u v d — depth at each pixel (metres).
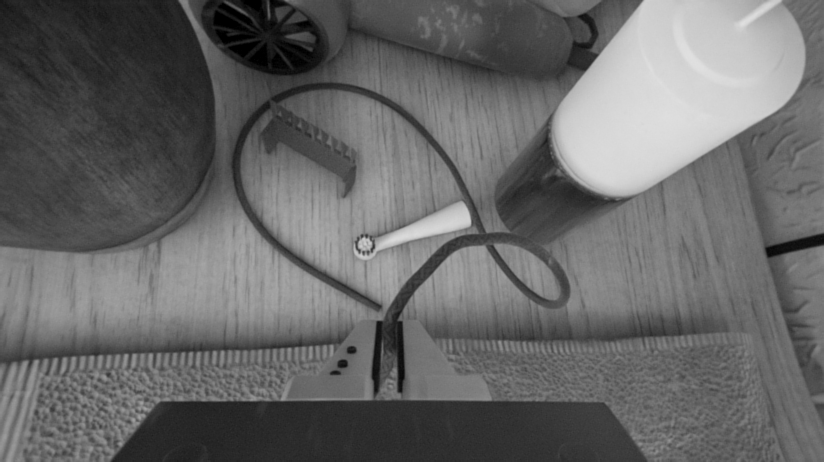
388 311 0.143
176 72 0.174
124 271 0.245
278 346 0.247
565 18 0.339
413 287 0.144
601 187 0.208
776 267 0.342
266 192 0.268
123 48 0.148
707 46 0.152
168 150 0.184
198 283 0.249
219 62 0.285
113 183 0.172
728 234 0.313
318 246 0.265
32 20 0.125
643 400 0.249
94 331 0.235
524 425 0.083
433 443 0.078
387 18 0.268
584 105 0.189
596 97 0.181
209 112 0.209
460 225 0.270
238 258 0.256
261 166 0.272
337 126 0.287
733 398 0.248
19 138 0.141
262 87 0.285
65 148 0.151
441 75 0.309
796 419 0.285
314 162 0.278
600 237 0.297
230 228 0.259
